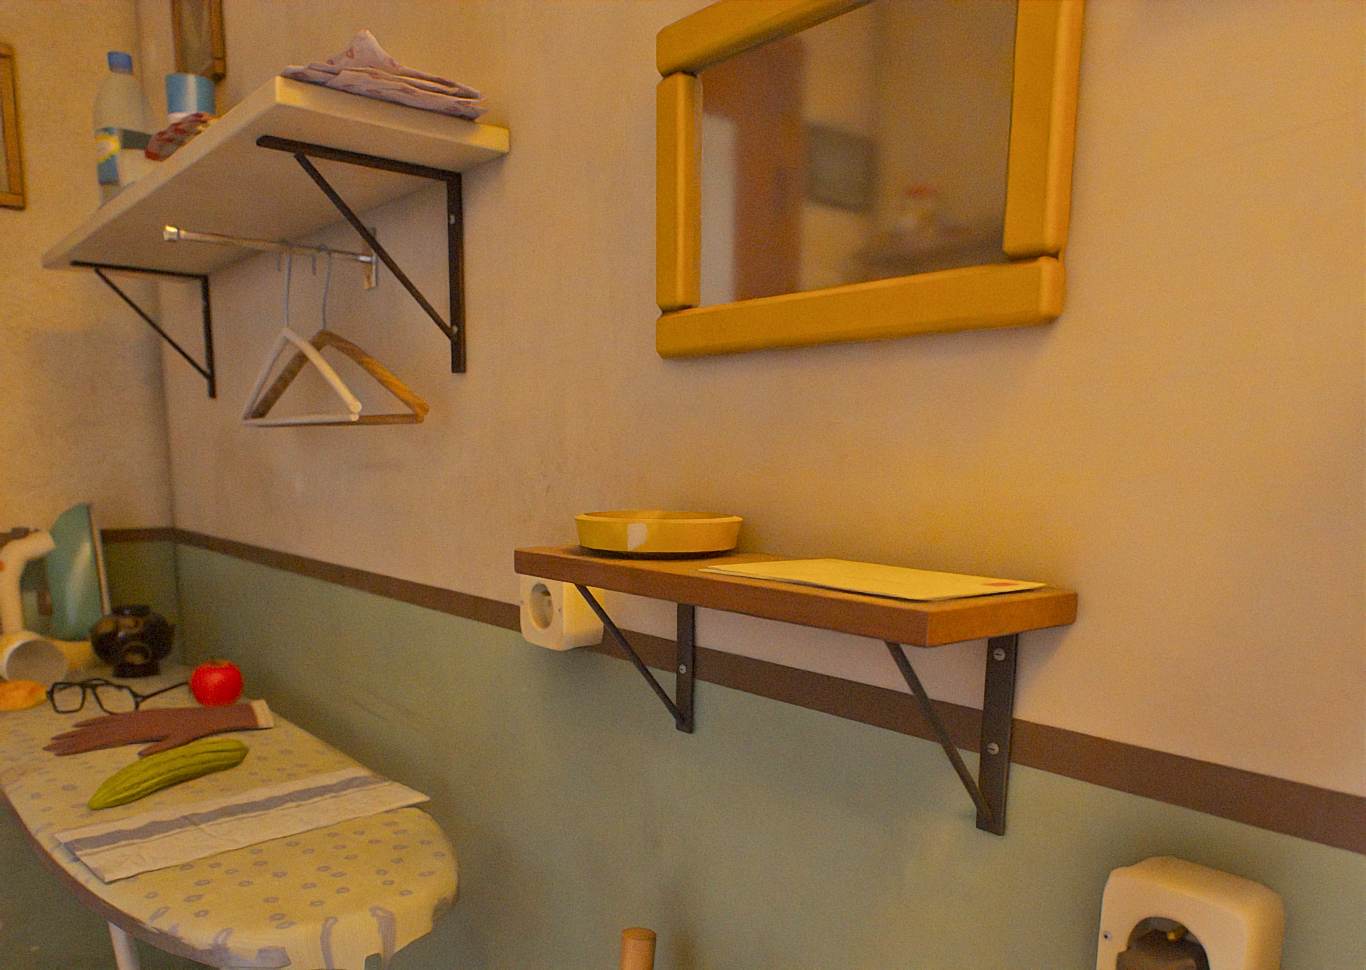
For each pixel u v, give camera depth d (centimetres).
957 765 56.9
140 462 184.3
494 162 93.9
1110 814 54.6
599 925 93.5
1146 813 53.1
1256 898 47.8
